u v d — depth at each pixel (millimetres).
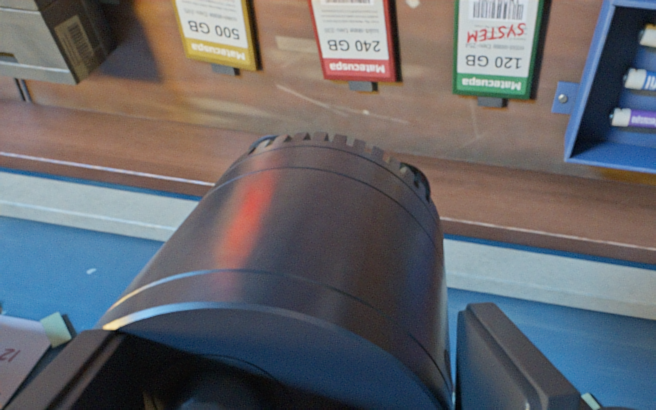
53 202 492
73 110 587
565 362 420
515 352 85
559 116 486
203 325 93
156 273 107
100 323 100
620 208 502
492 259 457
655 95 450
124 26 500
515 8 415
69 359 83
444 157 545
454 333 436
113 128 567
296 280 100
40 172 548
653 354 426
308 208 124
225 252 106
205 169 527
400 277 121
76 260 478
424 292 127
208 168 528
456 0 419
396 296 113
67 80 472
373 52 465
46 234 498
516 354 85
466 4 420
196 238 115
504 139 516
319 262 107
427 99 498
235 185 140
